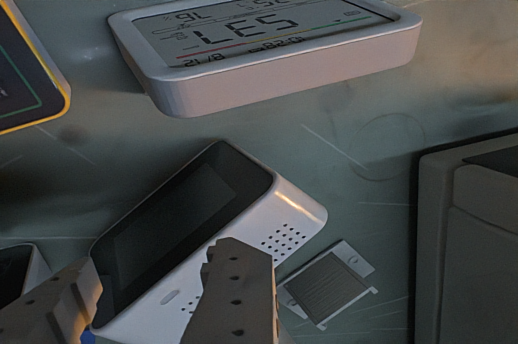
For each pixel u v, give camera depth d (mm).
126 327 148
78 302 100
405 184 275
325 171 249
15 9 151
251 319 78
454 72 249
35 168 192
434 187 252
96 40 178
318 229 159
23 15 165
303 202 154
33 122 151
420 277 301
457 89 256
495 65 258
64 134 190
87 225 212
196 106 126
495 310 240
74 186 202
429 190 258
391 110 246
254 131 221
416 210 290
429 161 250
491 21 242
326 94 226
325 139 239
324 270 263
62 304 91
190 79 118
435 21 230
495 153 242
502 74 263
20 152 187
